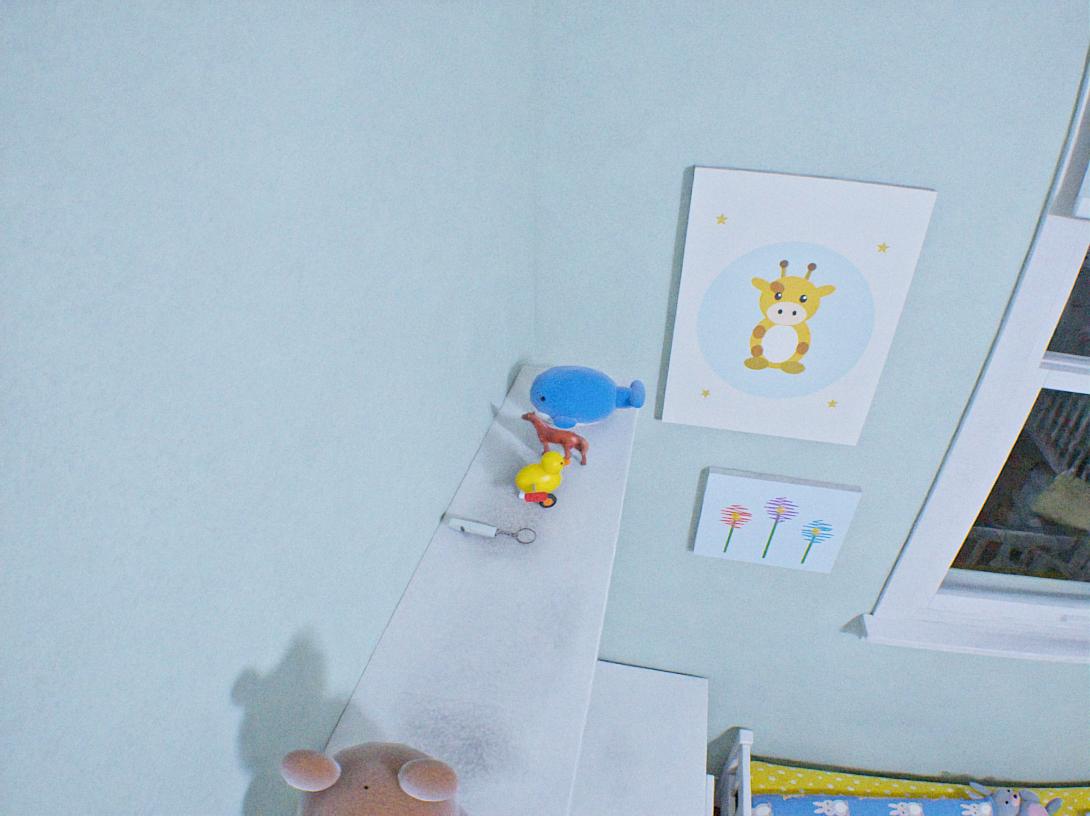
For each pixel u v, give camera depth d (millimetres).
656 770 1272
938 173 794
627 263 954
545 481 685
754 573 1262
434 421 620
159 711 276
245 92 288
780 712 1513
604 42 791
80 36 191
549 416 827
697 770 1271
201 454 295
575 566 626
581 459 764
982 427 972
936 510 1078
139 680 262
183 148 255
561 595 594
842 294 893
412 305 531
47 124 187
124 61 214
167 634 280
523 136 820
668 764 1283
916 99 751
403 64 451
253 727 358
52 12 176
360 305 440
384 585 544
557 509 698
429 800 275
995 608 1232
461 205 620
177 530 283
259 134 305
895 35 716
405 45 448
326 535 431
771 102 792
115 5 203
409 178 492
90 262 217
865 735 1510
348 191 402
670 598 1352
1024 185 775
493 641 547
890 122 773
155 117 236
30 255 191
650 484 1186
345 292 417
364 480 481
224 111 276
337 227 395
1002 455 1036
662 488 1185
